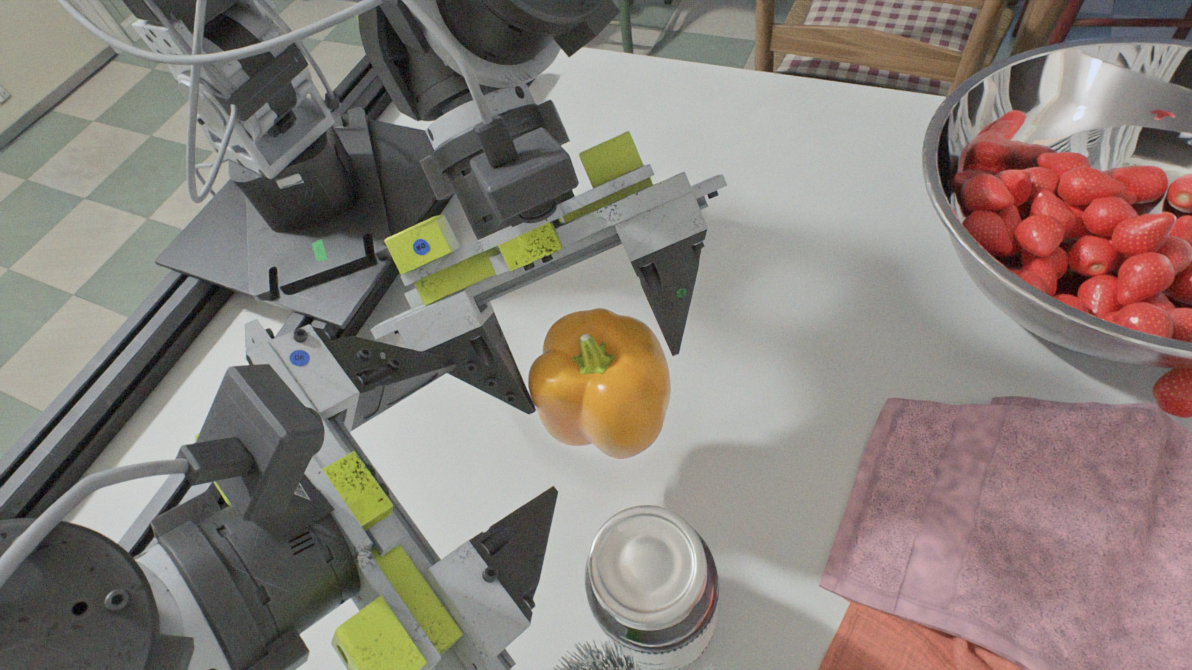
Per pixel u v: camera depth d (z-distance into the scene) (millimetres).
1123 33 1886
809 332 539
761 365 530
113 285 1962
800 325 544
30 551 156
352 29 2539
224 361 617
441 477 519
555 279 610
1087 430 426
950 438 463
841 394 506
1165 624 381
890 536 437
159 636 162
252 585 240
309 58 493
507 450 523
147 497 550
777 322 549
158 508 497
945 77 1106
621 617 330
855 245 579
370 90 758
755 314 556
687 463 495
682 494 483
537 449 520
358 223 609
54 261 2062
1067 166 534
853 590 425
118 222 2119
